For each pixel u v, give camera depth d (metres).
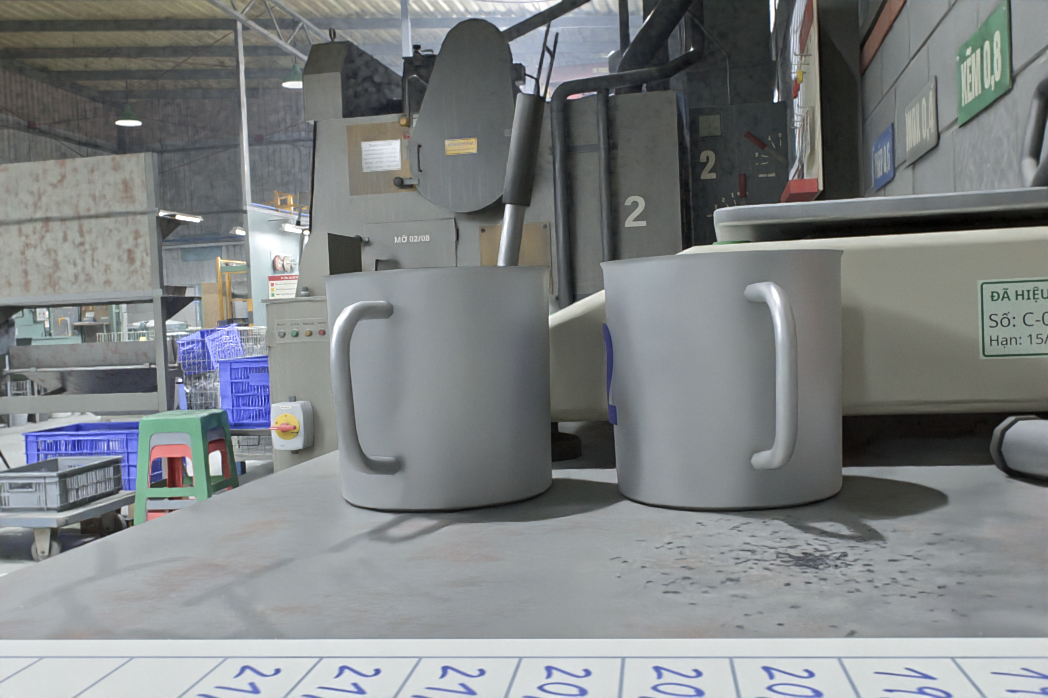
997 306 0.377
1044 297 0.374
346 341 0.298
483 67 3.970
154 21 14.008
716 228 0.423
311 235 3.693
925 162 2.057
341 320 0.300
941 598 0.212
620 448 0.337
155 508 4.110
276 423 3.416
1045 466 0.320
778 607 0.211
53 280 4.594
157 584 0.252
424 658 0.153
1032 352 0.375
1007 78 1.426
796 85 3.083
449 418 0.326
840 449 0.329
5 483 3.950
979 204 0.386
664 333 0.312
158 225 4.498
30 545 4.334
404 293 0.324
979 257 0.378
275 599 0.234
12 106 15.669
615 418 0.334
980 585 0.220
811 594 0.219
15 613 0.232
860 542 0.259
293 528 0.314
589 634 0.199
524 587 0.235
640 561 0.254
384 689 0.141
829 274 0.317
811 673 0.140
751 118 4.172
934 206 0.390
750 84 4.689
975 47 1.597
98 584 0.255
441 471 0.327
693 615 0.208
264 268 12.505
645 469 0.322
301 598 0.234
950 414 0.534
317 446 3.488
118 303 4.914
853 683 0.136
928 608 0.206
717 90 4.720
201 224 18.341
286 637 0.205
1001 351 0.377
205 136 18.239
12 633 0.216
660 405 0.316
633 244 4.041
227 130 18.158
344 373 0.298
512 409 0.335
